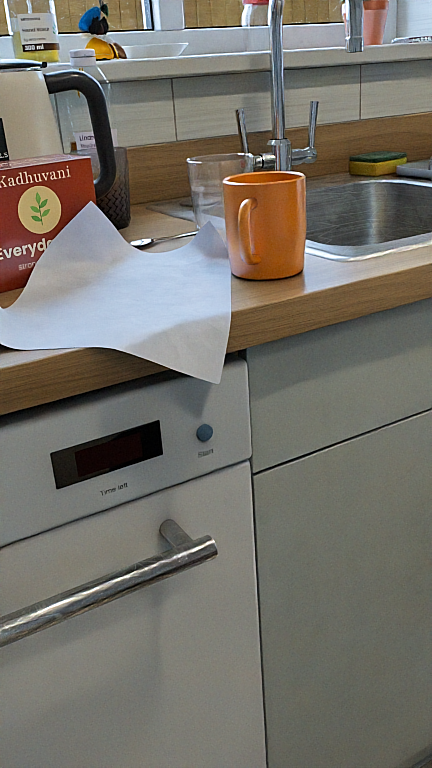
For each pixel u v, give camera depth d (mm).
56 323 624
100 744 721
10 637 554
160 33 1307
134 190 1179
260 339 649
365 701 955
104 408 597
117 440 612
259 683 817
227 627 761
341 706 931
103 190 937
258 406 699
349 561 845
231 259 720
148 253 833
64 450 589
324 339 715
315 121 1207
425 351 797
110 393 608
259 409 701
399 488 849
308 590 824
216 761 822
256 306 636
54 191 739
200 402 645
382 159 1280
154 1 1301
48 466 588
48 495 596
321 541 809
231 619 760
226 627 760
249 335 642
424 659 996
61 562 629
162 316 622
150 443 630
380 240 1277
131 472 631
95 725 710
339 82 1331
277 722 873
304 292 663
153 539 673
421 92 1436
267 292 671
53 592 634
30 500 589
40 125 844
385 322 751
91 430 598
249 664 798
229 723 812
